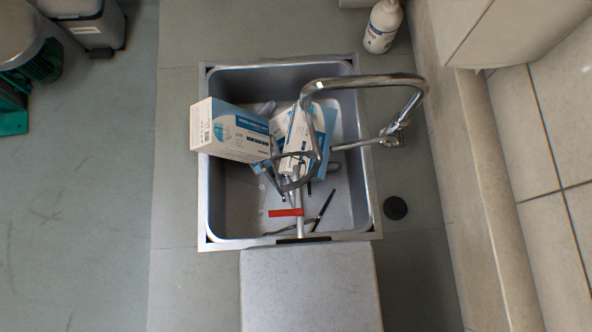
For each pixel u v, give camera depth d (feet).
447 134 2.068
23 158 5.742
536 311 1.601
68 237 5.403
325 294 1.624
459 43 1.355
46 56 5.240
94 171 5.687
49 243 5.378
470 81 1.915
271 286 1.633
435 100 2.200
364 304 1.613
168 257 2.470
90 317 5.097
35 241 5.385
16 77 5.404
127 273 5.263
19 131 5.812
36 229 5.434
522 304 1.609
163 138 2.709
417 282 2.430
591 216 1.304
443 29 1.461
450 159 2.051
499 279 1.644
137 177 5.662
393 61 2.897
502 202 1.736
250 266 1.657
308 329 1.584
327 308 1.608
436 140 2.587
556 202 1.469
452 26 1.385
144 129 5.885
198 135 2.506
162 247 2.488
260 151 2.788
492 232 1.696
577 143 1.345
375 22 2.590
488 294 1.743
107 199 5.564
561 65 1.397
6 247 5.360
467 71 1.932
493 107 1.864
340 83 1.823
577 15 1.242
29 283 5.221
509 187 1.757
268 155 2.856
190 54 2.909
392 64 2.889
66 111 5.969
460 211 1.972
